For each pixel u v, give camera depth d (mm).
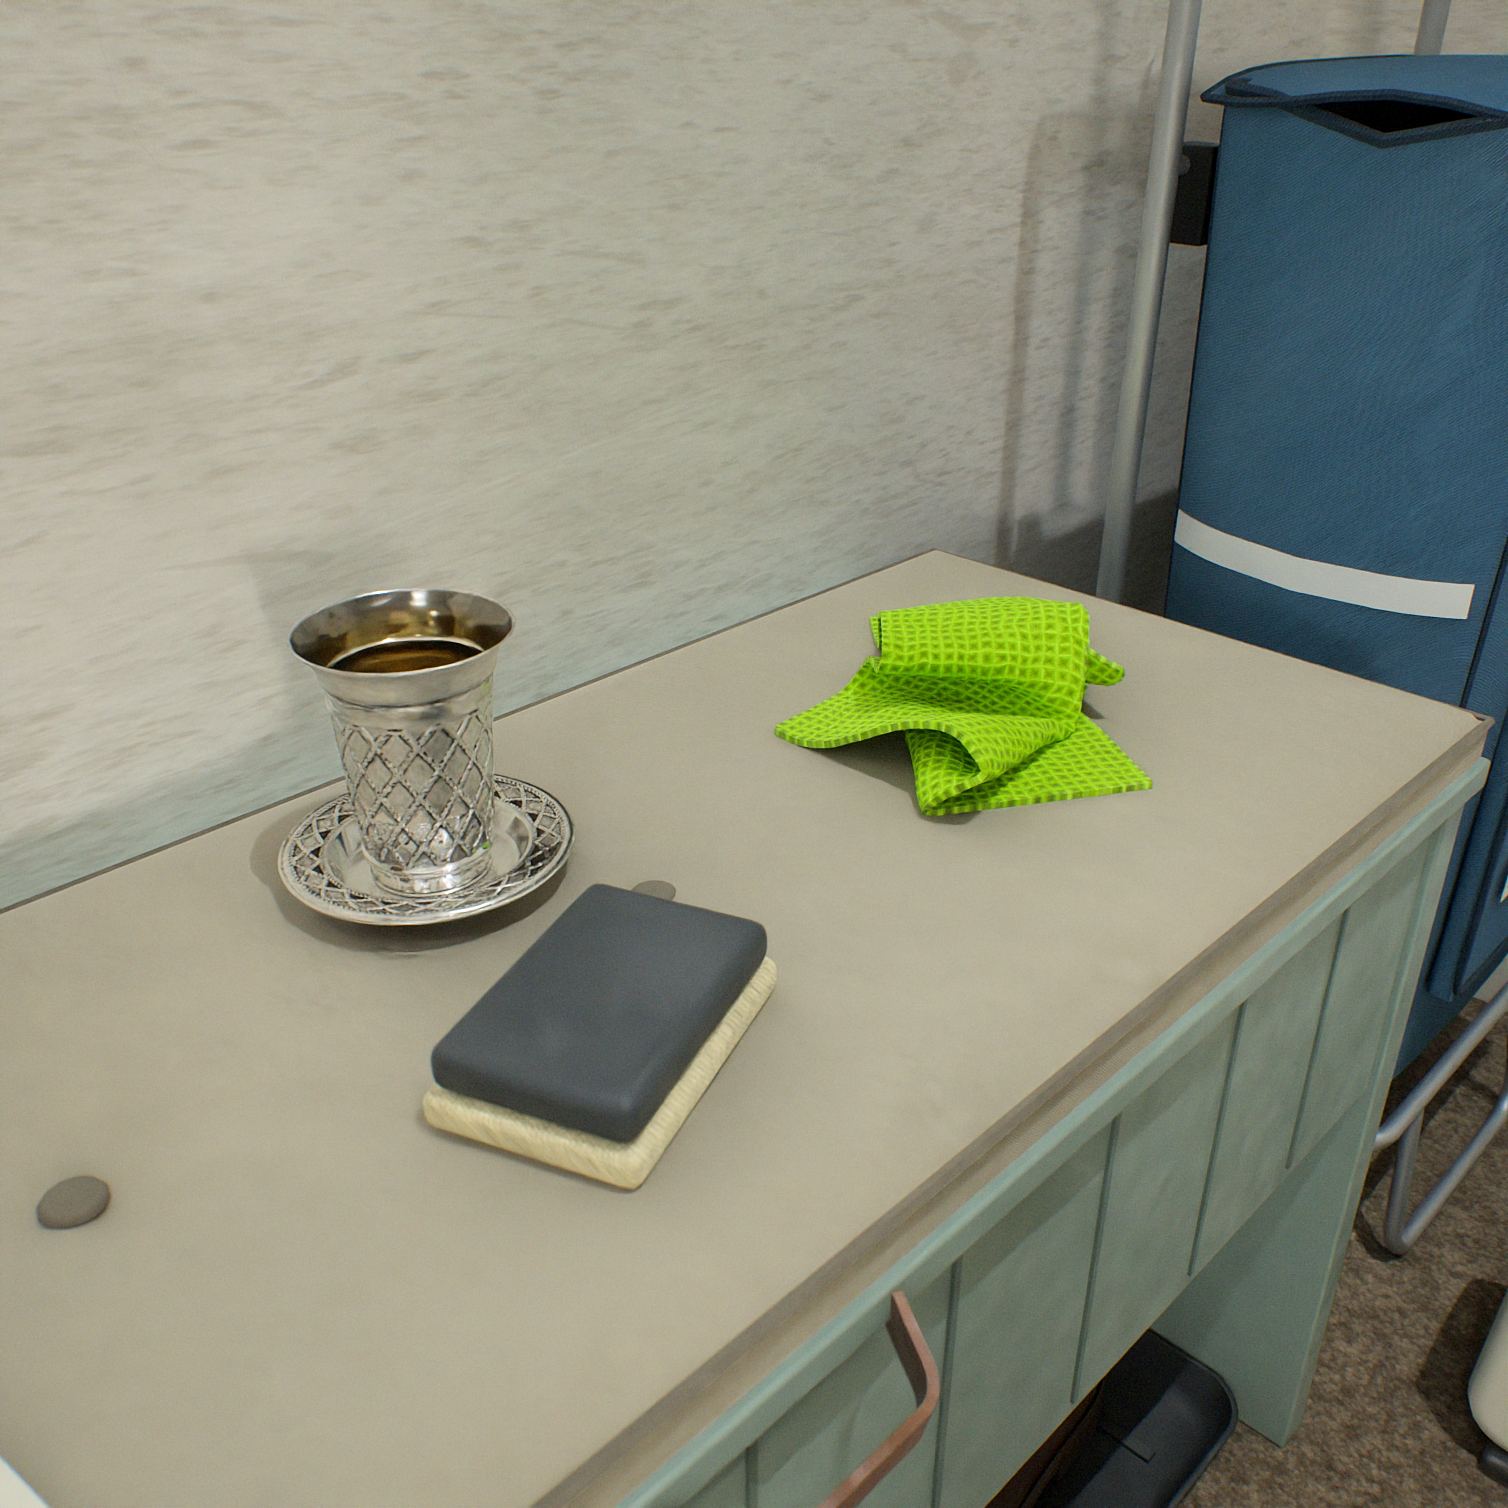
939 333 841
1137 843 509
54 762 545
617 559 717
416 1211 357
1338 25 1034
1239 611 784
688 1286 338
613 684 628
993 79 801
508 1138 369
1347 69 727
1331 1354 881
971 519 927
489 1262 342
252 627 586
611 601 724
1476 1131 1054
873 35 724
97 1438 301
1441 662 732
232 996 435
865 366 803
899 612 593
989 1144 390
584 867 501
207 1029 422
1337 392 706
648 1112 360
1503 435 675
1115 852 504
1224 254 738
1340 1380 865
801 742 573
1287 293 713
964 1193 393
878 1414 415
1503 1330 778
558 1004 387
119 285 505
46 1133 388
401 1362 317
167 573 552
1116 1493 795
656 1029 378
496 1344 321
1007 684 574
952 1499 481
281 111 525
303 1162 373
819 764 562
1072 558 1034
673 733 585
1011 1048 415
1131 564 1100
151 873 494
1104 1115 437
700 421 726
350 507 599
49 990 437
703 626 779
